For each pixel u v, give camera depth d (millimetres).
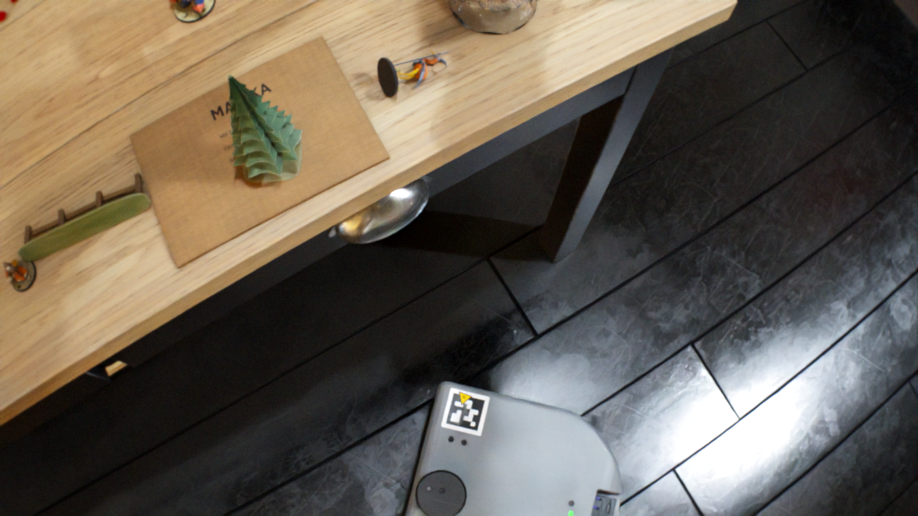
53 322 495
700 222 1344
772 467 1206
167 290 505
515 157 1374
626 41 575
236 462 1195
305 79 553
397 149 541
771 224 1345
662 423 1230
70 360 486
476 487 1041
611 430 1226
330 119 542
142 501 1165
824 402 1242
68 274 506
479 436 1064
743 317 1289
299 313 1277
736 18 1493
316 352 1257
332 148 535
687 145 1391
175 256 508
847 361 1266
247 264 523
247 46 567
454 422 1070
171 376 1236
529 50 569
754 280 1311
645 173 1370
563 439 1064
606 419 1232
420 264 1308
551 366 1258
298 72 555
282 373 1246
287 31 572
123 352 588
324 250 655
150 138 536
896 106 1443
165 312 510
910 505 1177
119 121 546
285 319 1273
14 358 485
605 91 692
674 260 1319
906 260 1330
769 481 1198
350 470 1197
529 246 1322
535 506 1034
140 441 1198
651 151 1385
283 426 1217
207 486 1179
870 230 1348
